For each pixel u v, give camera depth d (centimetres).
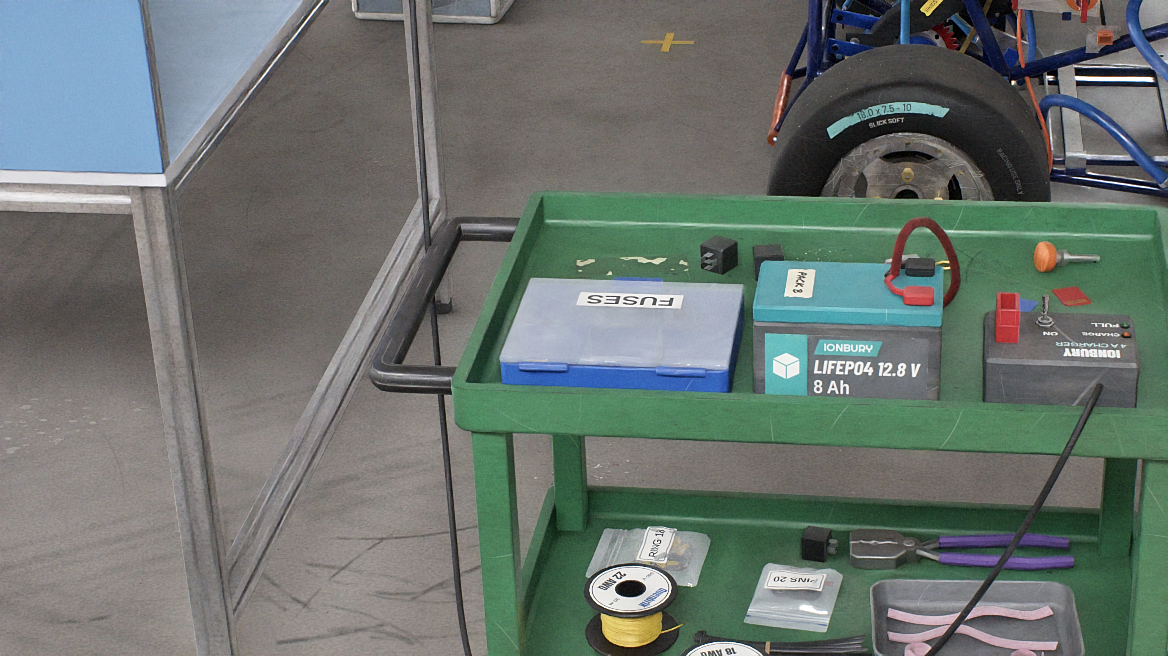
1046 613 210.7
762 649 200.3
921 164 359.5
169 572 315.5
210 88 259.7
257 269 403.1
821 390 180.5
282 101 477.0
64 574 316.2
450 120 463.3
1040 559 218.0
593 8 522.0
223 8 285.0
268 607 306.7
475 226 212.1
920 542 221.1
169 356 251.0
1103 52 388.8
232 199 431.6
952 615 211.0
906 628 210.1
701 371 180.7
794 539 225.3
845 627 211.4
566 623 213.9
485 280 395.1
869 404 175.9
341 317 384.5
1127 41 386.3
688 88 473.8
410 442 345.3
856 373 179.3
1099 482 326.5
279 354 373.3
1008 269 202.9
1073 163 401.5
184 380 251.1
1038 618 210.5
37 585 314.0
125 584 313.3
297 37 288.3
